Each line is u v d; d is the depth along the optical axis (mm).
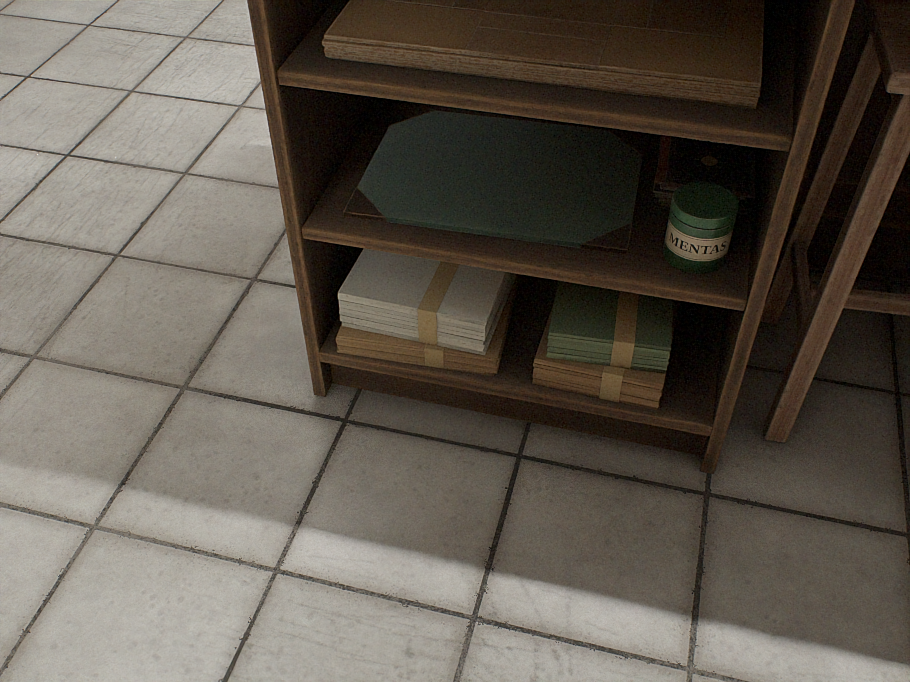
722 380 1318
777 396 1409
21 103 2203
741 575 1285
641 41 1109
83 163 2021
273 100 1152
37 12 2545
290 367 1577
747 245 1258
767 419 1449
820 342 1306
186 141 2079
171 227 1856
